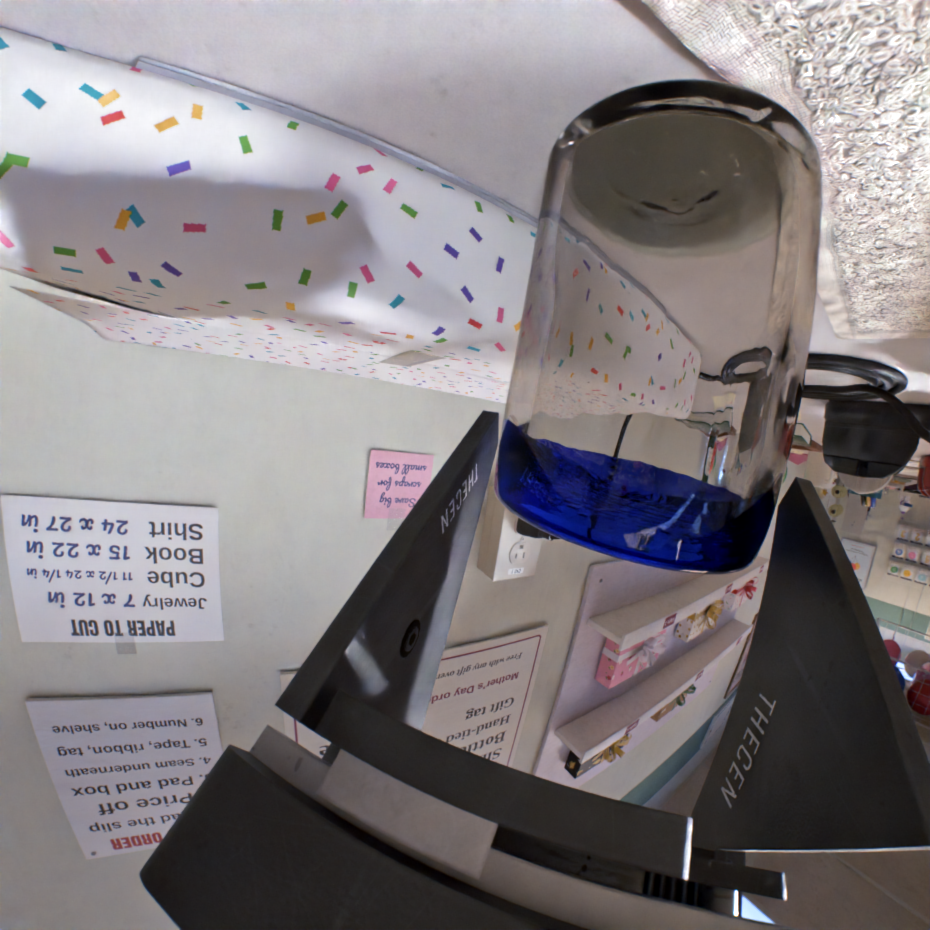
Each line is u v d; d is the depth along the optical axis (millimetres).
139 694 270
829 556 53
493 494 458
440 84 70
